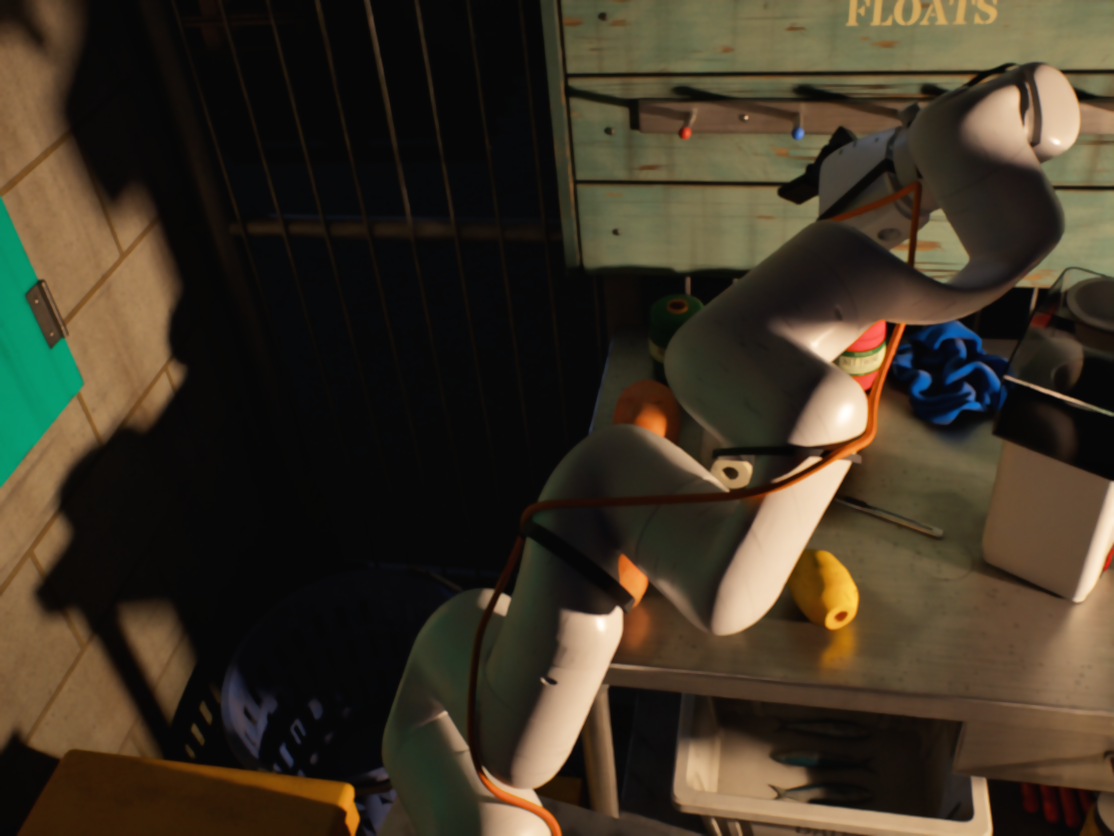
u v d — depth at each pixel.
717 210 1.517
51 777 1.426
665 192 1.514
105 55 1.588
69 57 1.510
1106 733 1.095
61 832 1.361
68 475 1.554
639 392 1.380
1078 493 1.095
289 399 2.068
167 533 1.816
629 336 1.622
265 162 1.721
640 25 1.373
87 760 1.438
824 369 0.686
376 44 1.563
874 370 1.452
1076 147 1.371
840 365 1.447
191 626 1.907
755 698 1.163
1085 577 1.148
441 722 0.891
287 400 2.063
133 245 1.680
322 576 2.351
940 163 0.796
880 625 1.181
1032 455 1.107
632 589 1.188
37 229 1.463
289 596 1.995
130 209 1.668
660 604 1.229
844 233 0.748
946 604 1.195
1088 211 1.420
